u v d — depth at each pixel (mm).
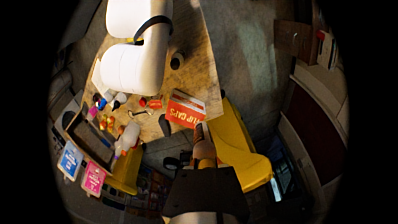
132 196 2079
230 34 948
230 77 1345
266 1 554
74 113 728
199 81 463
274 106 1757
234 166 762
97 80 342
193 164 135
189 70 423
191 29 307
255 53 1078
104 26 557
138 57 118
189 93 503
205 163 128
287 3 421
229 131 1015
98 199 1005
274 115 1957
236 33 932
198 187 78
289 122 1543
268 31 829
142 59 116
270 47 976
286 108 1590
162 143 2361
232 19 820
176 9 248
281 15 600
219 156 957
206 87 486
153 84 150
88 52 638
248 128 2191
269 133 2487
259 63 1170
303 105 999
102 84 371
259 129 2274
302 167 1057
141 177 2851
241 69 1257
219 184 78
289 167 2960
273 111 1861
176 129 683
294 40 511
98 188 436
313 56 337
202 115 476
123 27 87
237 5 694
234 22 842
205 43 347
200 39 335
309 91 768
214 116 623
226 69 1264
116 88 135
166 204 60
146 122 619
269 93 1529
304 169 980
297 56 564
